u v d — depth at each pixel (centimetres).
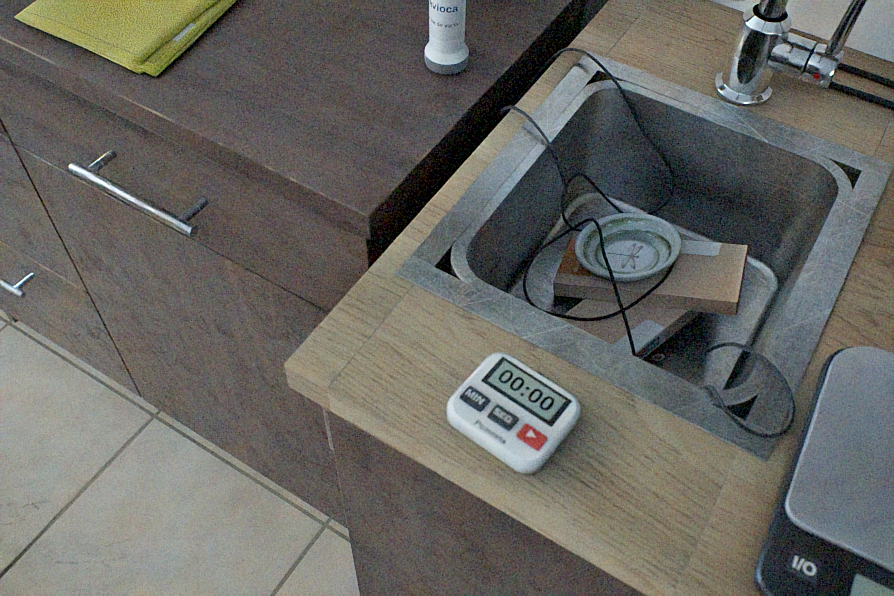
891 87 80.3
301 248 82.0
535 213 79.6
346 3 87.3
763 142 75.6
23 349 168.1
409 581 84.9
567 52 82.9
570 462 55.8
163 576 140.9
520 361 60.6
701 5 88.2
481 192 70.7
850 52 83.7
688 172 82.0
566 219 84.4
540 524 54.9
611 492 54.5
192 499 149.4
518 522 60.5
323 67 80.8
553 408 56.2
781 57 73.9
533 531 60.1
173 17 83.5
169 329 118.2
